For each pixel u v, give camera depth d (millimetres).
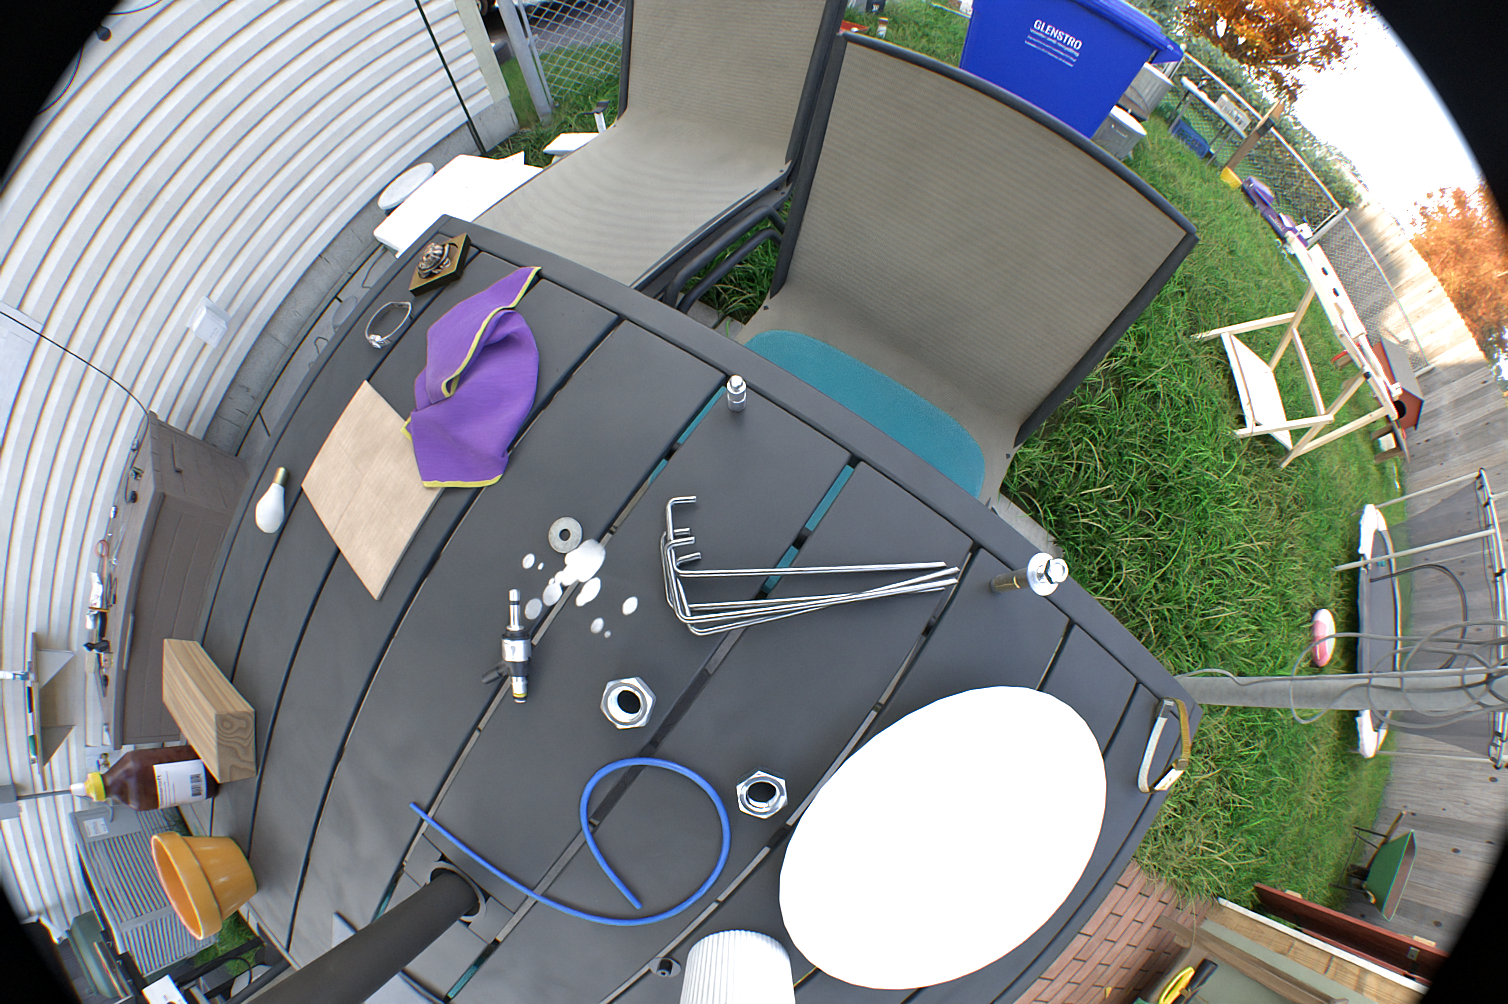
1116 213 293
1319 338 1272
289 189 701
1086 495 974
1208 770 878
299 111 496
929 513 313
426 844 260
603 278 353
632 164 695
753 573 296
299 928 211
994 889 250
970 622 298
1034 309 466
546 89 1255
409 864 254
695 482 317
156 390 575
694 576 295
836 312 652
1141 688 284
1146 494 985
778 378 331
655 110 687
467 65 913
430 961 228
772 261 1095
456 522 317
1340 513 1014
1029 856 254
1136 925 762
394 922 164
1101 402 1127
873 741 263
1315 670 883
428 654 293
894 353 649
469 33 770
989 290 488
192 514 658
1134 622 963
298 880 231
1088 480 994
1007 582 278
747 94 585
